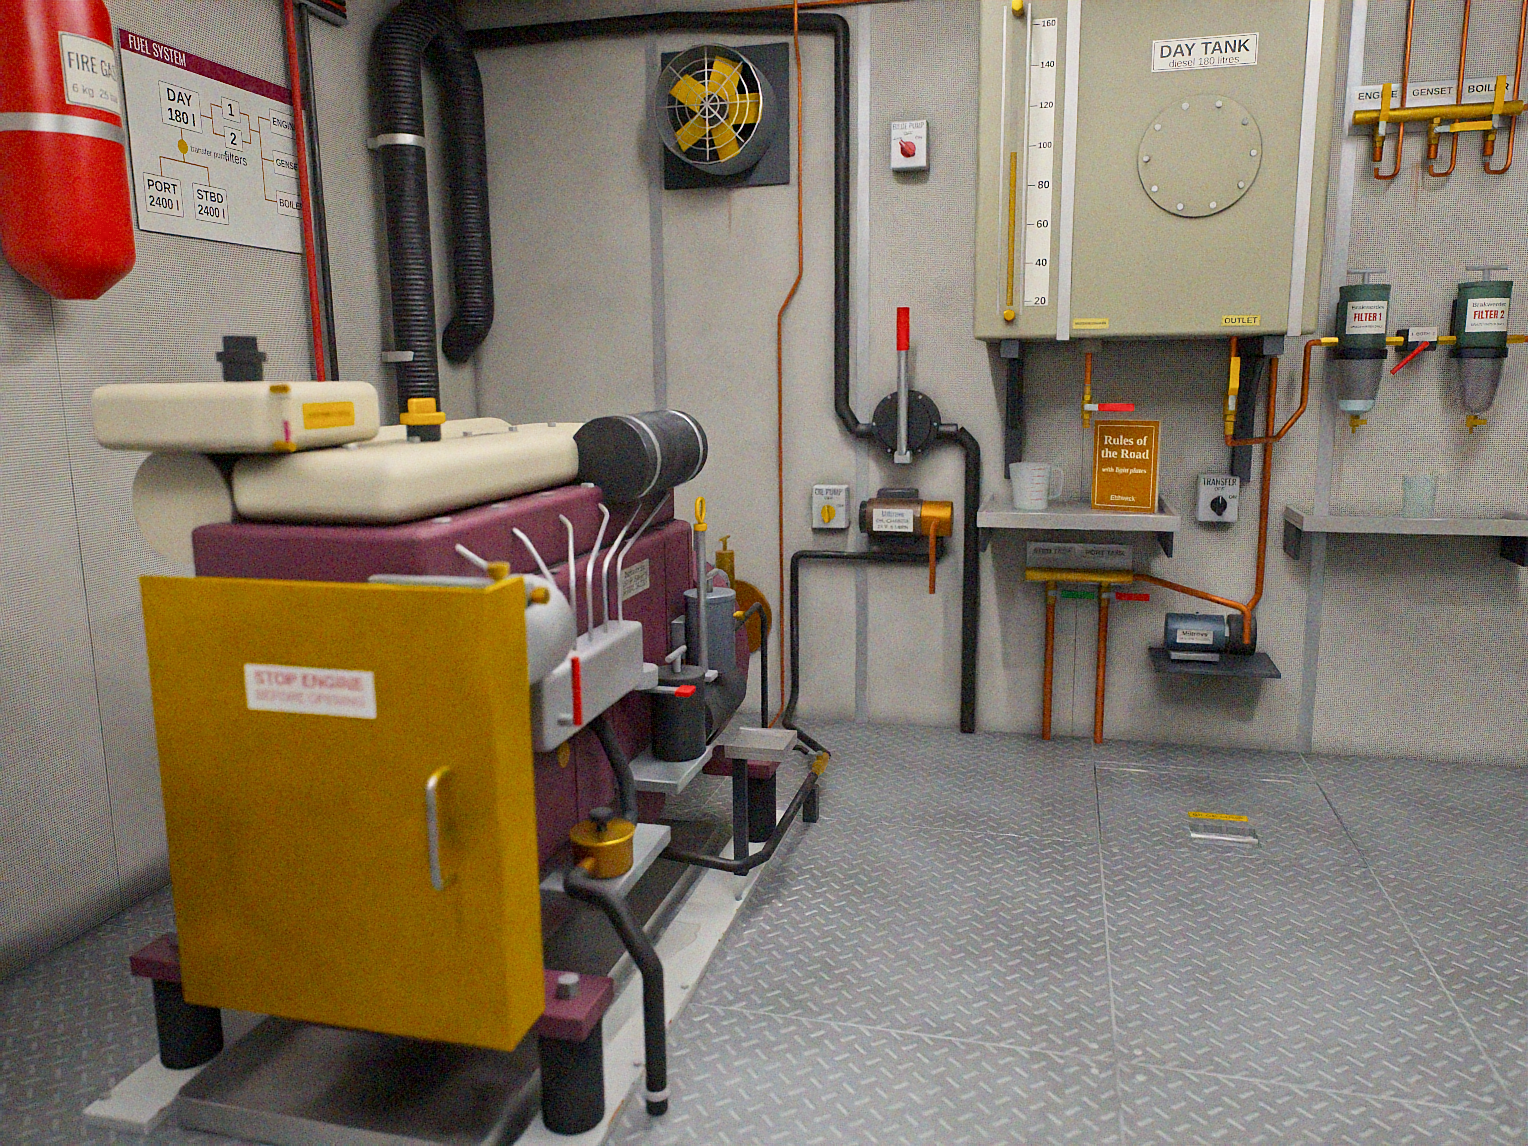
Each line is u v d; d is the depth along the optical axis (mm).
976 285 2450
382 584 1283
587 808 1696
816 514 2959
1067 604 2891
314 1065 1571
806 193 2879
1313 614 2746
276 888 1281
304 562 1327
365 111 2663
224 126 2216
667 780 1775
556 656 1381
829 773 2693
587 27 2899
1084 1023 1660
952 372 2864
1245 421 2655
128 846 2049
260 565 1343
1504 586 2634
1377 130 2493
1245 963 1822
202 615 1242
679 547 2069
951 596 2963
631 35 2922
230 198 2237
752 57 2843
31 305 1822
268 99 2334
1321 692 2774
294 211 2423
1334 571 2720
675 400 3060
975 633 2926
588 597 1586
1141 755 2796
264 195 2331
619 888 1536
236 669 1243
